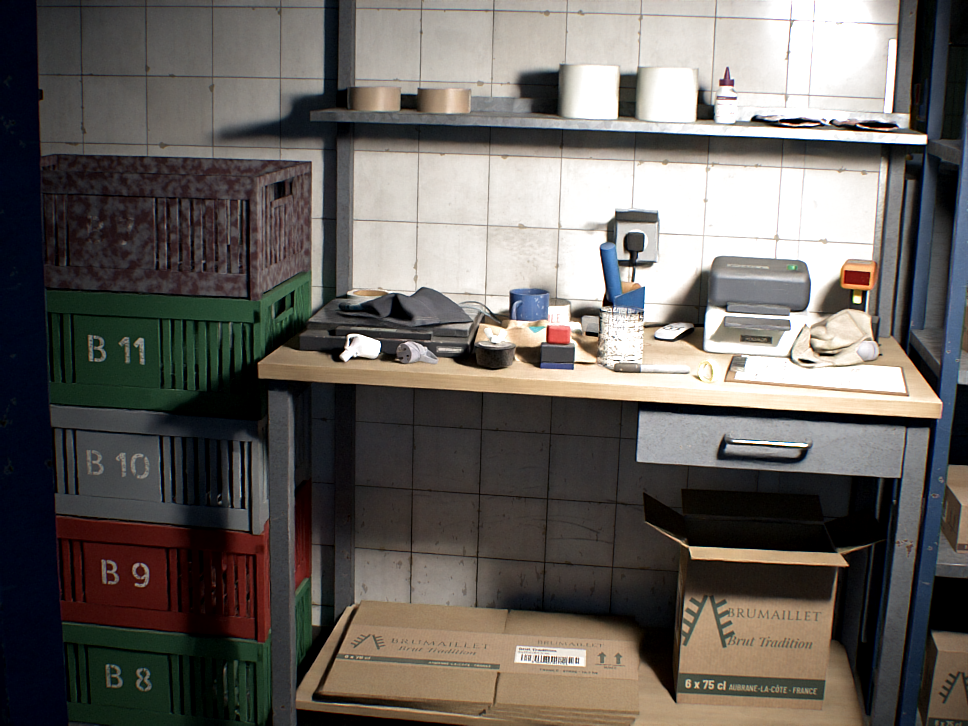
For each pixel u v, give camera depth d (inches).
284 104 118.64
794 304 104.55
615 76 106.60
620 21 112.87
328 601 128.48
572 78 106.19
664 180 115.25
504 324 107.56
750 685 107.34
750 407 94.41
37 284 49.43
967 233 96.38
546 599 125.17
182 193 104.36
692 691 107.93
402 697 105.77
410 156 118.02
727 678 107.39
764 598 105.60
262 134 119.52
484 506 124.06
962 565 101.85
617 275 106.97
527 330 104.65
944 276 119.57
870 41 110.19
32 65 47.70
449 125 116.92
